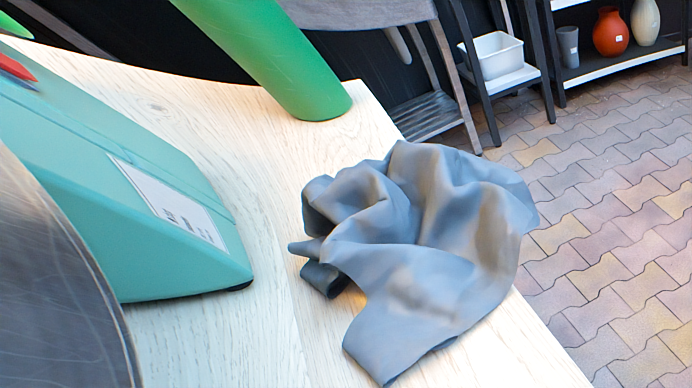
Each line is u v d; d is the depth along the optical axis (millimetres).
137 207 321
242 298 364
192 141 493
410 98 2012
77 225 316
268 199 445
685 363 1356
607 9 2061
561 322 1462
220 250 346
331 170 471
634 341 1409
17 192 217
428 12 1424
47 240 201
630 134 2030
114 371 167
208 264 342
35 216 209
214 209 396
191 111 523
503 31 1983
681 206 1743
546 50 2230
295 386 310
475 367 312
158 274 338
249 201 443
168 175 390
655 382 1325
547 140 2038
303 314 349
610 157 1938
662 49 2277
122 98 516
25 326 167
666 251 1615
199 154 481
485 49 1926
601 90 2287
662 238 1652
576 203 1780
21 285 179
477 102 2268
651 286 1529
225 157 483
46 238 202
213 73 1697
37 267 188
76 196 308
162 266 335
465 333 328
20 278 181
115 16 1628
